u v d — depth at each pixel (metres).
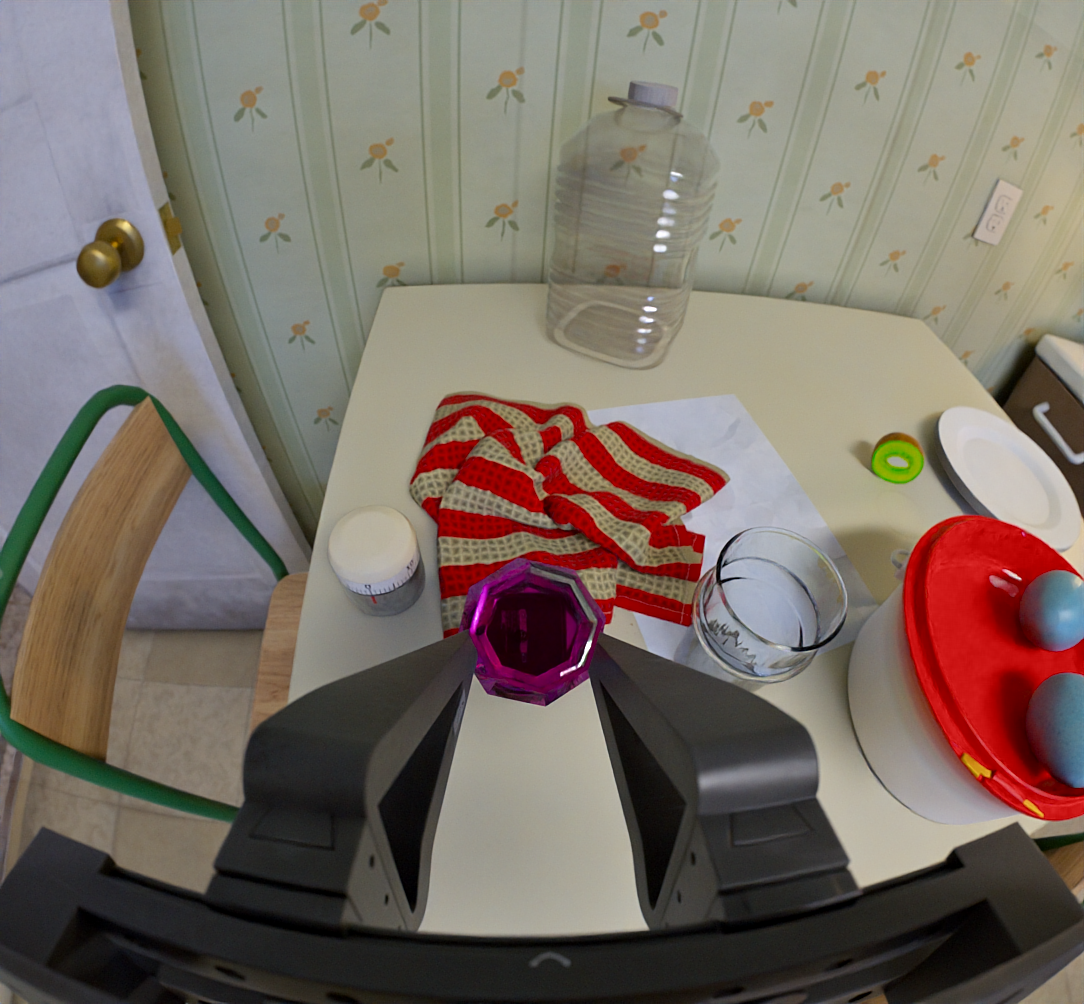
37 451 0.578
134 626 1.007
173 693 0.947
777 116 0.531
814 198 0.621
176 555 0.828
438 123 0.514
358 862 0.055
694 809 0.064
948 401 0.612
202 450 0.652
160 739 0.874
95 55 0.254
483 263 0.668
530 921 0.237
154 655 0.994
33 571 0.790
